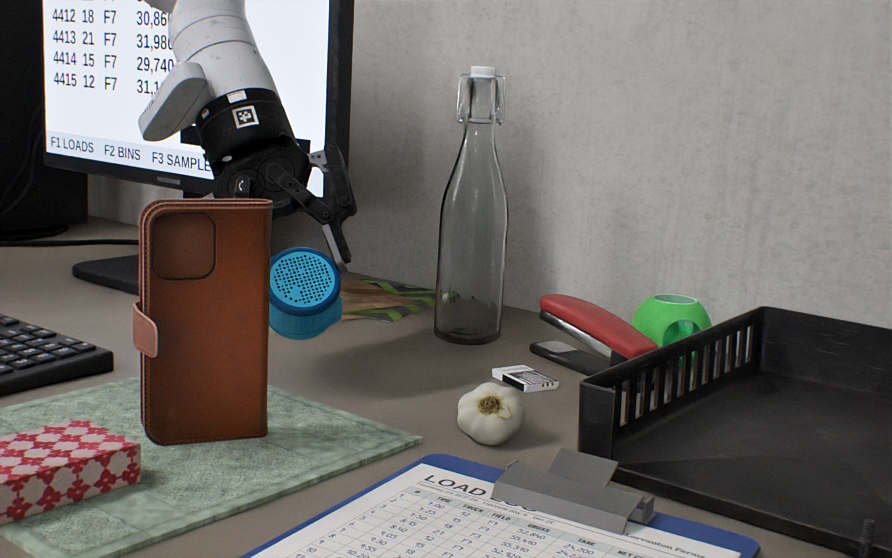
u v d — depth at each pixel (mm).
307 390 870
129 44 1214
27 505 601
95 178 1663
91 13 1249
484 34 1188
